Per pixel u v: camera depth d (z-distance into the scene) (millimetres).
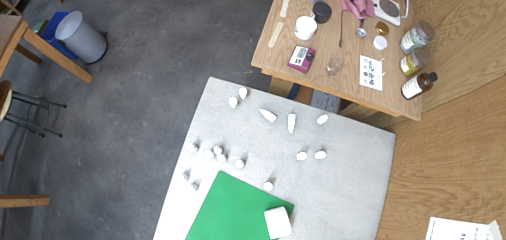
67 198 1298
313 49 636
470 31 389
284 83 836
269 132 706
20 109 1494
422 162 519
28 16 1862
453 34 464
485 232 231
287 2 686
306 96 1297
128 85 1564
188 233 609
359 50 641
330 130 710
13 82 1581
